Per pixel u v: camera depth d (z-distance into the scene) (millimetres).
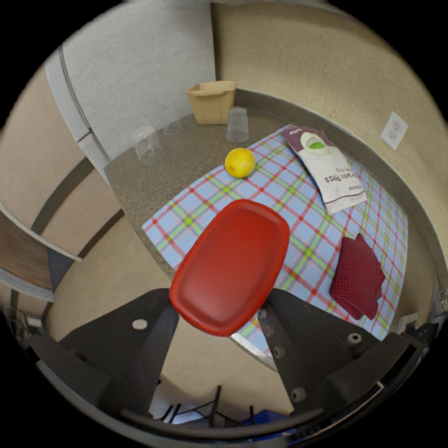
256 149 365
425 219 176
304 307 61
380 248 221
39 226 547
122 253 1188
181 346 831
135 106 340
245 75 422
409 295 141
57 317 730
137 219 278
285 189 299
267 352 162
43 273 849
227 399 574
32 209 445
